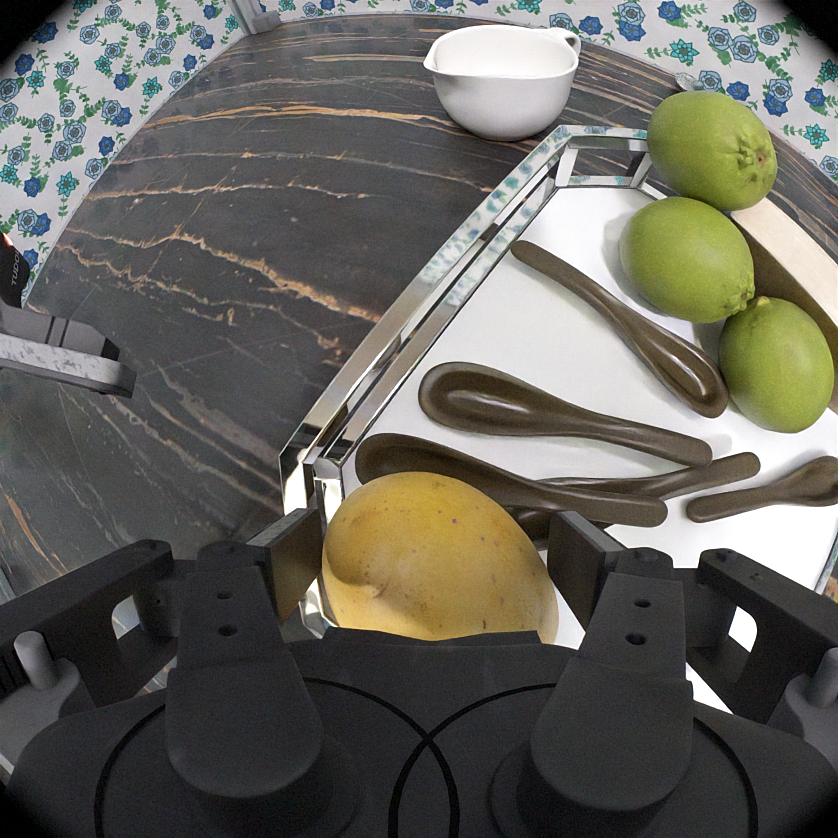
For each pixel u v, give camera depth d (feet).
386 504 0.326
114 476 0.626
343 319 0.609
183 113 0.840
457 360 0.543
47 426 0.685
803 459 0.446
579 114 0.640
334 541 0.325
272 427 0.595
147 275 0.698
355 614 0.287
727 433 0.477
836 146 0.419
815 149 0.500
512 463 0.512
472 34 0.496
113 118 0.742
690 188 0.352
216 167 0.734
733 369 0.404
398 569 0.280
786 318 0.312
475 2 0.696
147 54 0.652
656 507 0.397
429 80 0.705
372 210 0.641
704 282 0.354
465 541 0.301
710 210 0.336
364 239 0.631
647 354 0.475
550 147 0.438
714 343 0.500
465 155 0.643
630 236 0.428
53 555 0.626
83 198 0.846
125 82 0.671
